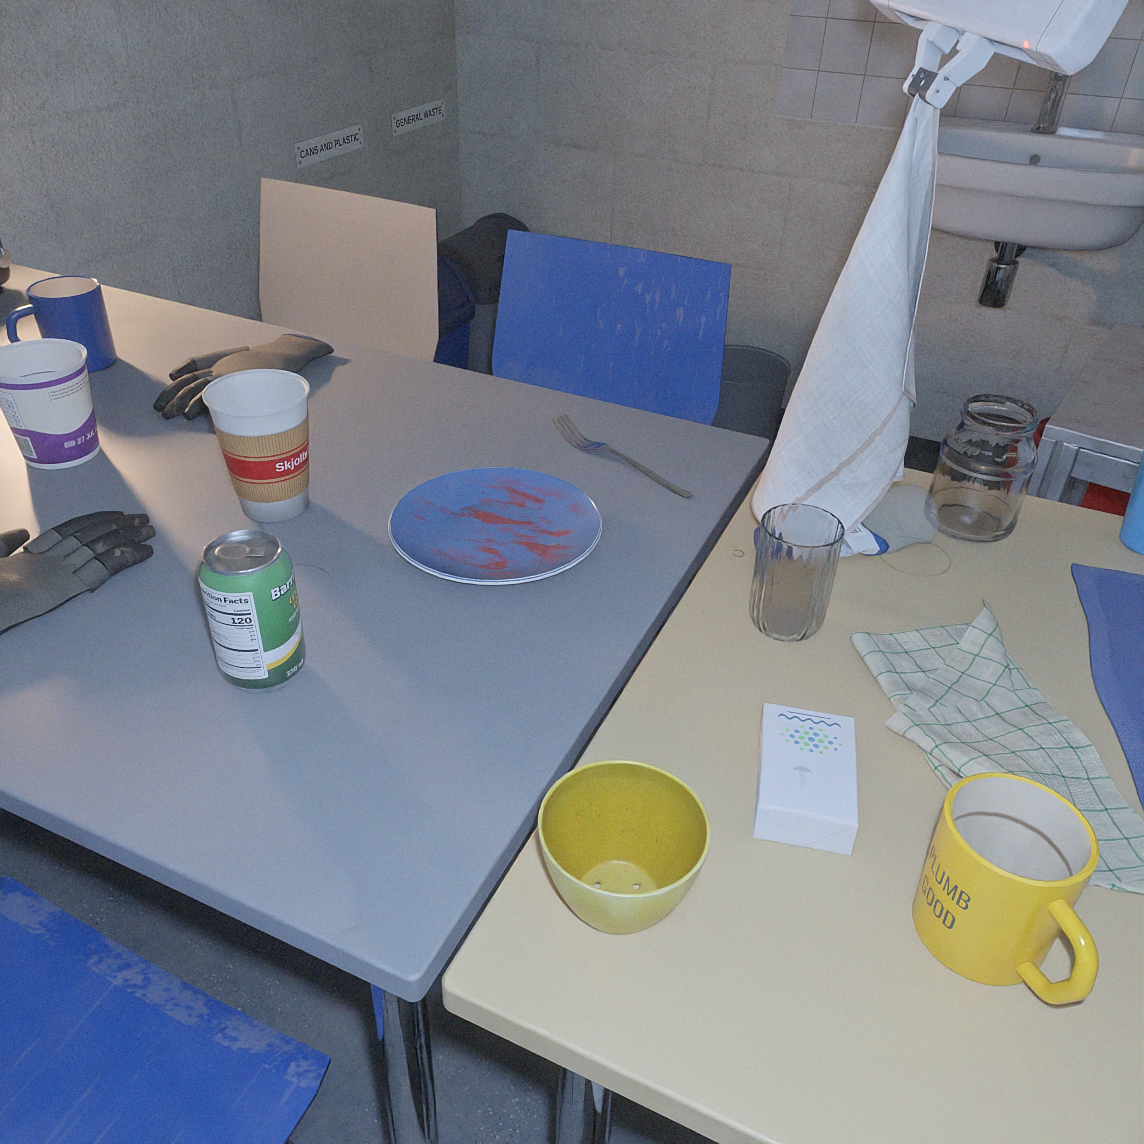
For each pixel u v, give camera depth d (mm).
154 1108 781
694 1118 523
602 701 771
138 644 805
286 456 917
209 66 1826
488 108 2559
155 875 644
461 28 2484
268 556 717
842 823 635
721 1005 563
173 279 1878
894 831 669
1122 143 1929
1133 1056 548
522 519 964
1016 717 747
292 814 666
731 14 2209
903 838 665
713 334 1454
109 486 1003
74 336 1185
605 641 824
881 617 862
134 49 1676
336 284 1735
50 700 749
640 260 1464
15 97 1512
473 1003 562
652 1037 547
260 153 1997
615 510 994
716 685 784
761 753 689
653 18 2282
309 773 696
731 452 1101
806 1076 532
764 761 674
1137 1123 519
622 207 2540
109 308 1391
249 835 651
